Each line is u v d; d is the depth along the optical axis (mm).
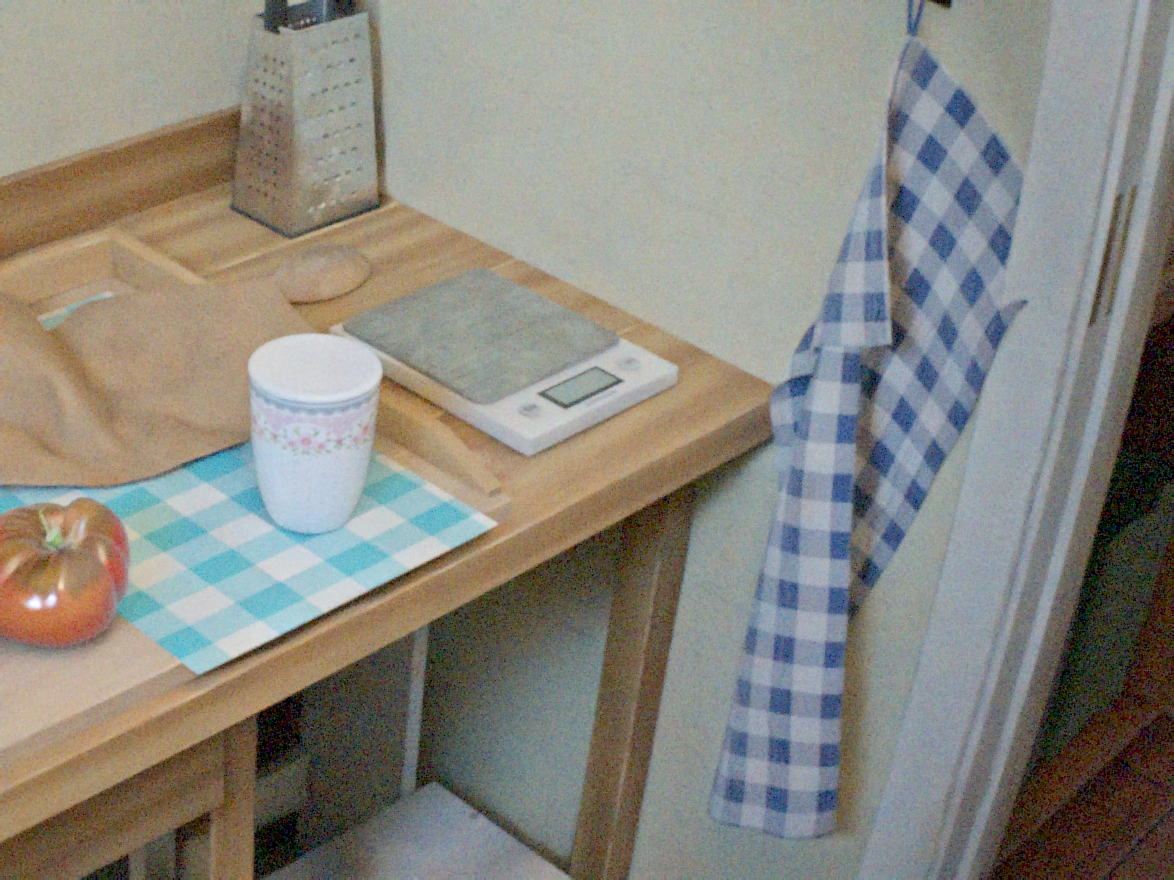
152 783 1311
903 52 1298
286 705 2183
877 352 1441
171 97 1793
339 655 1294
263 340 1480
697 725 1738
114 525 1239
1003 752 1514
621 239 1627
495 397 1477
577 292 1674
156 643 1232
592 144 1617
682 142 1539
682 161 1546
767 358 1542
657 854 1835
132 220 1790
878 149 1330
